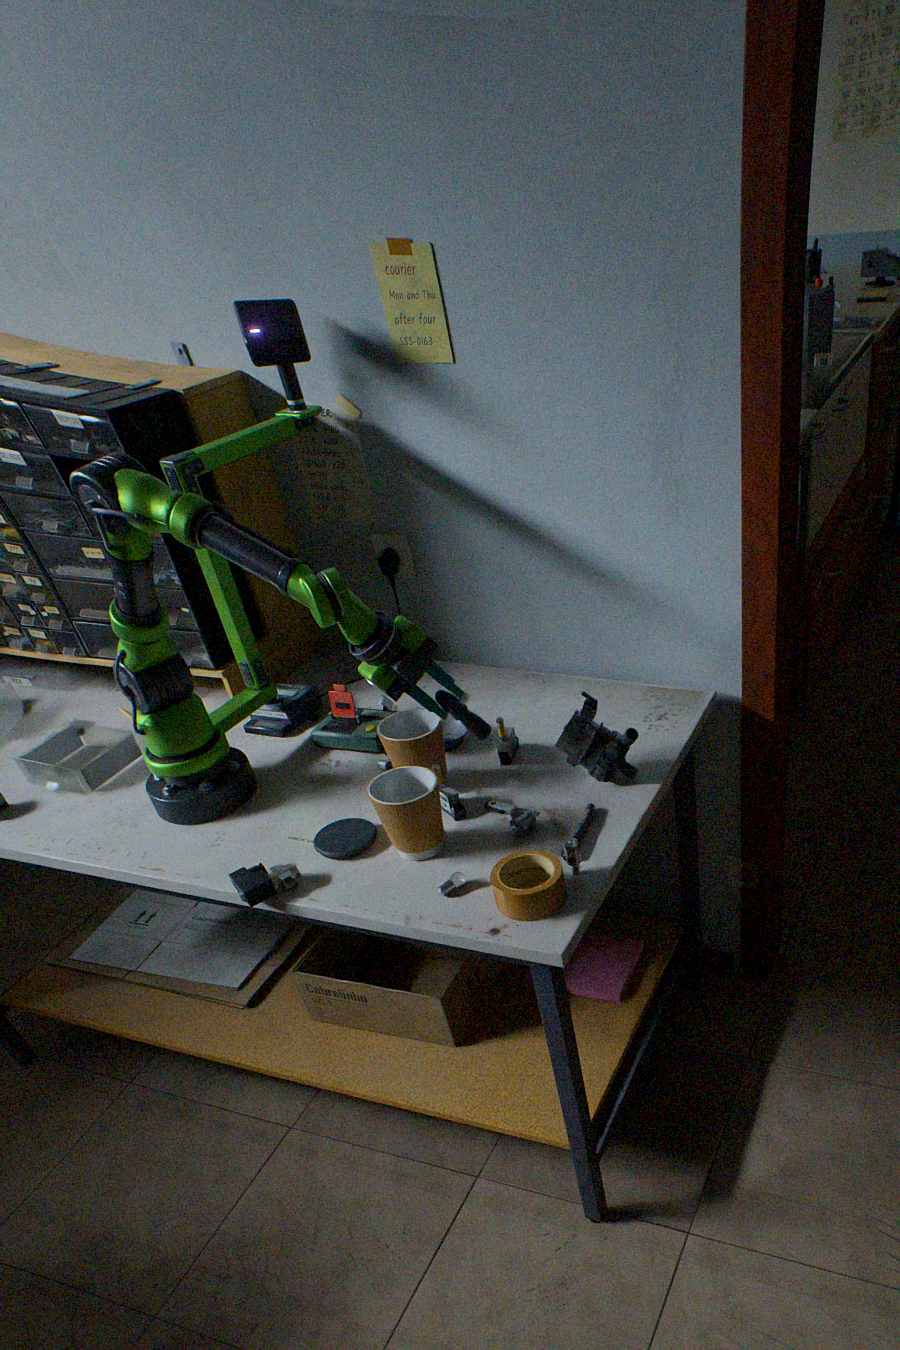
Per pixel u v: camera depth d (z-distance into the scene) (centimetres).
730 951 222.3
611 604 171.4
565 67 124.2
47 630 185.3
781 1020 215.1
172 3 137.9
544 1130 173.0
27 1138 202.4
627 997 196.8
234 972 205.5
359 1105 204.1
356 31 130.7
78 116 149.8
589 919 131.4
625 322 139.0
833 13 371.5
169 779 150.1
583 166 128.6
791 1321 163.7
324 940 195.5
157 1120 204.1
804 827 268.9
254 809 153.7
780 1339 161.5
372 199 139.7
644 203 128.8
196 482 142.4
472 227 137.3
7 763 170.3
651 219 129.6
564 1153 191.9
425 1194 186.7
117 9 141.1
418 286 144.4
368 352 153.8
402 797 141.5
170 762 146.1
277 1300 171.8
